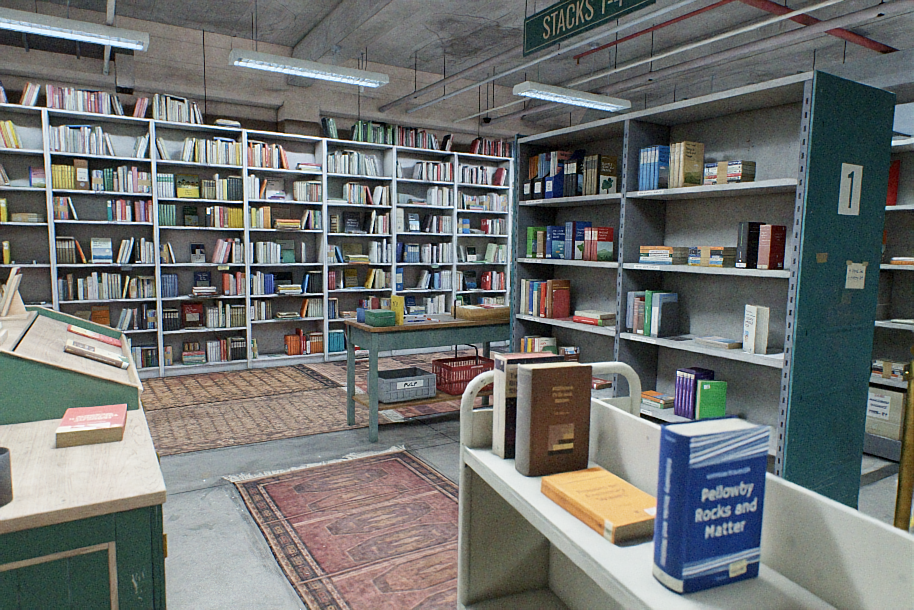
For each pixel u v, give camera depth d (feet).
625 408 4.451
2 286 16.357
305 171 20.208
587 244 11.110
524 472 3.528
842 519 2.247
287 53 20.673
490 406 15.892
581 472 3.368
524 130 27.040
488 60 16.889
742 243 8.364
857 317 8.397
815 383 7.998
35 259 17.297
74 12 17.409
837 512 2.265
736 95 8.192
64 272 17.693
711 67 18.627
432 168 22.746
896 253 12.848
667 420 9.438
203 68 19.962
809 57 20.770
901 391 12.156
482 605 4.122
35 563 3.575
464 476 3.996
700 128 9.842
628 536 2.774
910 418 7.330
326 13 17.481
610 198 10.303
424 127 25.369
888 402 12.240
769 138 8.853
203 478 10.803
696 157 9.321
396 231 22.204
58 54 17.943
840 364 8.287
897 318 12.435
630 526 2.773
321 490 10.337
